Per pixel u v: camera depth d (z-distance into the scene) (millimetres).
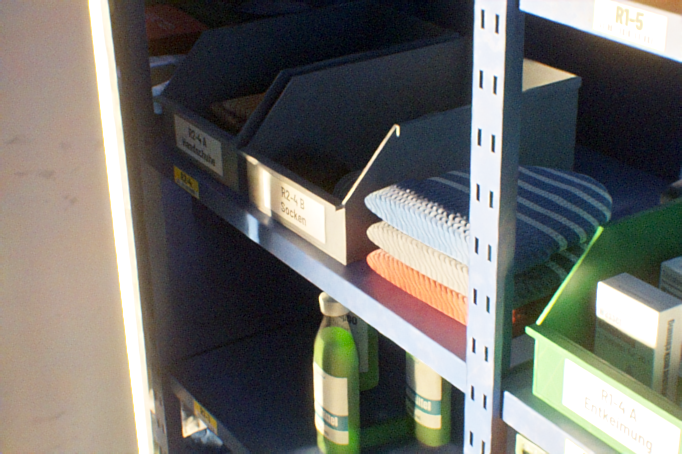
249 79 1734
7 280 1332
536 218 1233
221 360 1884
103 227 1387
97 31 1362
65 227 1351
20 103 1269
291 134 1514
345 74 1530
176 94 1678
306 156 1465
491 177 1044
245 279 2122
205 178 1590
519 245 1175
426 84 1610
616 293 1074
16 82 1259
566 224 1221
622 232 1108
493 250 1067
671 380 1080
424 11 1916
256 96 1636
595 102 1639
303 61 1774
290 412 1753
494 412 1135
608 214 1255
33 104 1278
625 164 1603
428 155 1375
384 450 1666
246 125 1511
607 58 1600
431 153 1376
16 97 1265
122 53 1665
